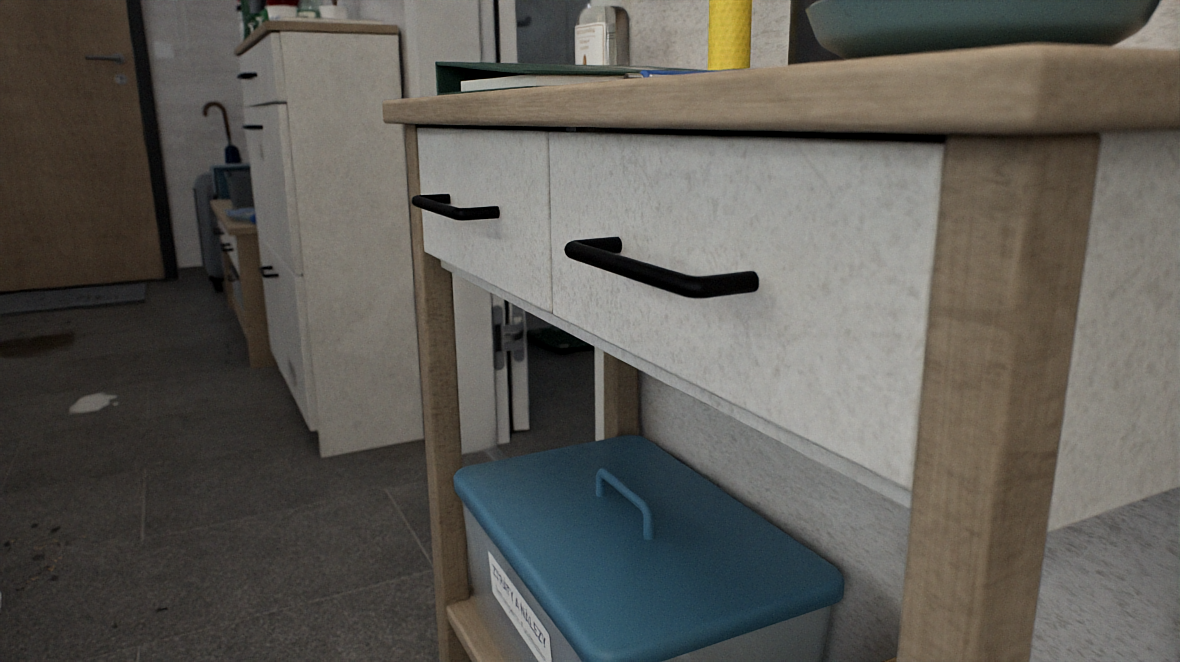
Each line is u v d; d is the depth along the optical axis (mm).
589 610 660
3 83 3693
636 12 961
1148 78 243
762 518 808
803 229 344
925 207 287
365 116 1842
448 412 930
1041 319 265
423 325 902
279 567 1489
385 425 2020
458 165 737
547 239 582
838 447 341
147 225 4071
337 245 1875
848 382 331
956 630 294
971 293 271
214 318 3355
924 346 296
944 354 284
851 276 323
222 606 1371
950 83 245
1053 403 277
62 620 1338
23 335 3122
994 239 261
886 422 316
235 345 2951
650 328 467
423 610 1354
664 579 703
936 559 298
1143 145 282
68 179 3881
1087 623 551
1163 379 320
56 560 1520
